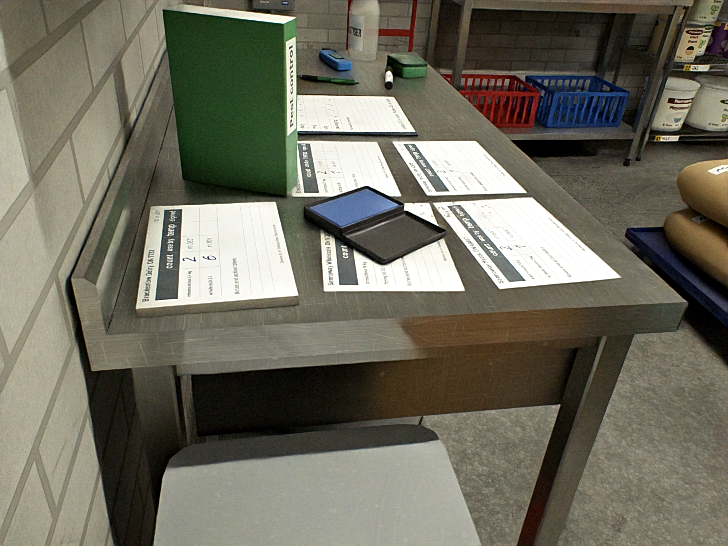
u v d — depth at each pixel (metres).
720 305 2.026
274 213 0.725
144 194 0.752
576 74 3.774
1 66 0.393
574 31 3.628
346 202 0.759
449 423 1.688
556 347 0.688
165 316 0.559
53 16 0.506
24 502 0.403
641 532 1.438
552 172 3.361
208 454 0.623
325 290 0.612
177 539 0.542
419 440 0.657
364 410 0.742
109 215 0.594
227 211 0.721
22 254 0.413
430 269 0.661
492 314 0.601
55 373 0.470
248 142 0.765
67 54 0.539
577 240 0.742
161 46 1.156
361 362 0.647
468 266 0.673
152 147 0.832
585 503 1.494
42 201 0.456
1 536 0.367
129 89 0.816
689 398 1.847
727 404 1.837
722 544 1.428
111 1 0.733
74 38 0.564
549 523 0.860
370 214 0.735
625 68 3.813
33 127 0.445
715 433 1.730
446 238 0.726
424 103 1.204
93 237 0.555
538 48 3.641
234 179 0.797
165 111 0.983
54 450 0.463
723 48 3.541
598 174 3.378
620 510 1.485
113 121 0.709
